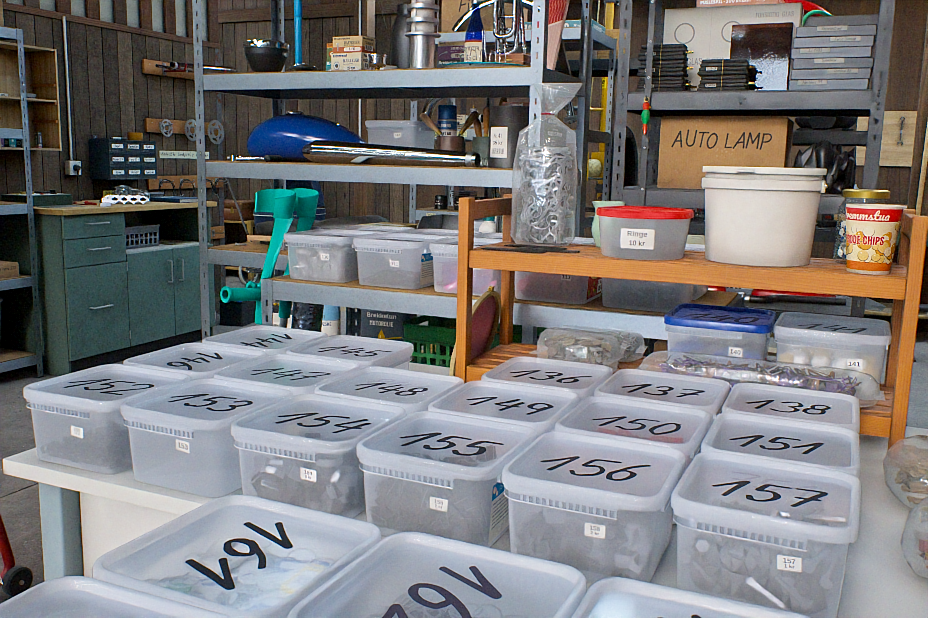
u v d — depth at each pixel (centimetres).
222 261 290.2
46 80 491.5
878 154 230.3
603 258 158.4
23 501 300.9
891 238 142.1
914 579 103.7
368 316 294.4
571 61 447.1
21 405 413.6
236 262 287.9
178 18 602.5
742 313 174.2
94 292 474.4
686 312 173.9
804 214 150.6
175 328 534.8
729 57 265.9
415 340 272.2
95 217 470.5
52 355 469.2
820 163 238.7
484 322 186.6
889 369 163.0
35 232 461.2
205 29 627.9
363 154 266.4
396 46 281.8
